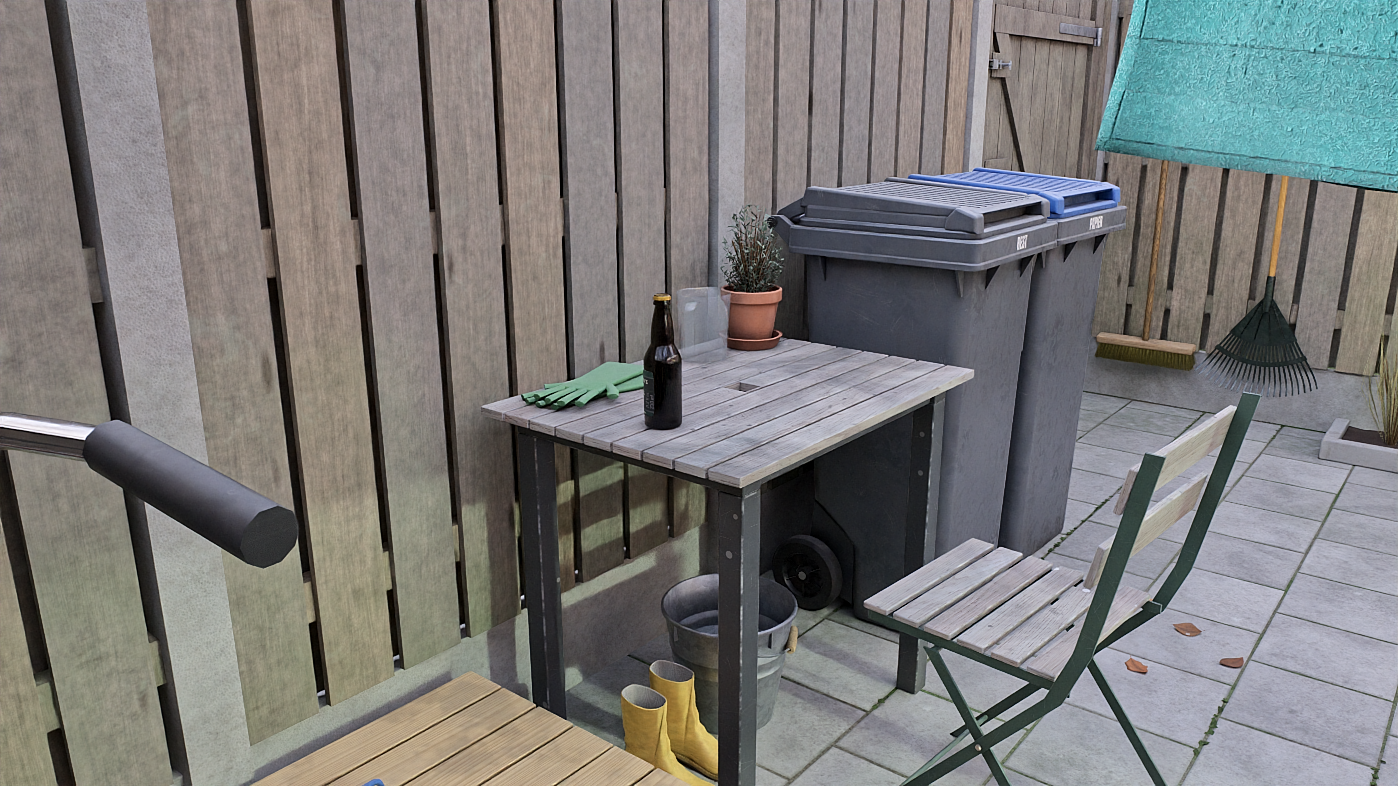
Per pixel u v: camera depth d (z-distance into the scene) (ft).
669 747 6.428
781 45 8.219
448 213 5.986
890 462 8.070
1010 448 9.221
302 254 5.313
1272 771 6.649
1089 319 9.628
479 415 6.436
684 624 7.478
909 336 7.695
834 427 5.819
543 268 6.643
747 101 8.002
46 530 4.571
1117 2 13.906
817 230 7.841
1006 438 8.632
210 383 5.050
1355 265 12.840
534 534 6.470
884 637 8.377
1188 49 2.251
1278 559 9.739
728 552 5.454
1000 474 8.690
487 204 6.197
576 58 6.547
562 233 6.793
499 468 6.645
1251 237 13.529
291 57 5.080
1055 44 12.883
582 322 7.005
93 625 4.804
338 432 5.665
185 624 5.112
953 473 7.854
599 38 6.671
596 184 6.881
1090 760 6.786
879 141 9.670
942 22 10.242
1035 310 8.779
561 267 6.765
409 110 5.666
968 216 7.150
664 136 7.610
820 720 7.251
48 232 4.372
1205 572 9.485
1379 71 2.037
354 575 5.910
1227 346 13.799
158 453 1.709
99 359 4.626
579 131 6.677
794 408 6.177
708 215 7.955
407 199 5.757
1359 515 10.762
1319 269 13.105
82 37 4.299
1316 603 8.879
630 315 7.377
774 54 8.249
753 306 7.493
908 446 7.935
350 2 5.278
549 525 6.491
